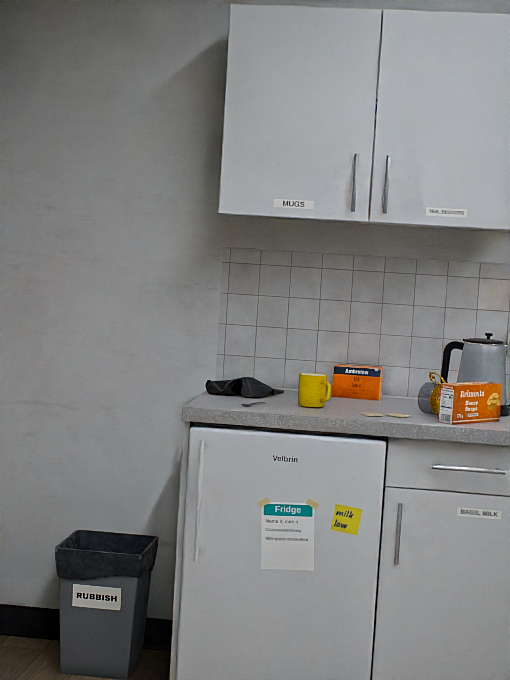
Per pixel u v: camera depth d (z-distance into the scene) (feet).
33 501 14.218
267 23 12.518
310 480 11.776
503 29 12.257
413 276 13.531
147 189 13.831
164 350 13.928
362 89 12.452
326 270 13.635
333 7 13.466
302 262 13.659
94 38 13.788
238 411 11.812
